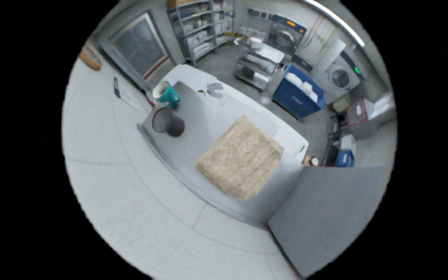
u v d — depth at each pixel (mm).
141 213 64
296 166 293
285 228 149
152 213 83
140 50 1584
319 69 1664
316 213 107
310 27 1050
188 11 779
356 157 760
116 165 89
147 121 339
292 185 274
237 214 236
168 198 151
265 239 143
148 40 1551
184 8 775
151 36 1520
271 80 1988
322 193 137
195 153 308
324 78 1515
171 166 273
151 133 325
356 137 885
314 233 61
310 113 1402
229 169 269
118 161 101
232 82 2130
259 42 1139
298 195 220
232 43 2648
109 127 123
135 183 107
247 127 299
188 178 285
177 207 144
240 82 2132
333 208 71
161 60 2562
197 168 287
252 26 2341
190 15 901
